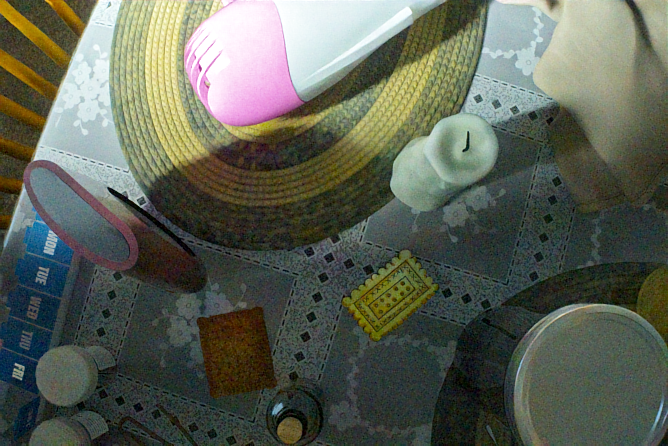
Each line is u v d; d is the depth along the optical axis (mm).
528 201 453
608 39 439
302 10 378
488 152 345
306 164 458
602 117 436
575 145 451
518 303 441
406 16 398
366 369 443
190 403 444
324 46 386
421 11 414
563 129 444
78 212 304
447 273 449
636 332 267
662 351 263
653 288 416
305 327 448
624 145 440
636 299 438
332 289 450
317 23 380
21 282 441
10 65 616
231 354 442
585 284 441
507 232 451
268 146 461
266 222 454
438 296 447
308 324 448
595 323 268
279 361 445
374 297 443
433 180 370
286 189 457
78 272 455
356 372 443
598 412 263
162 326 451
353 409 439
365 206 453
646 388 263
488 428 429
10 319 432
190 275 366
